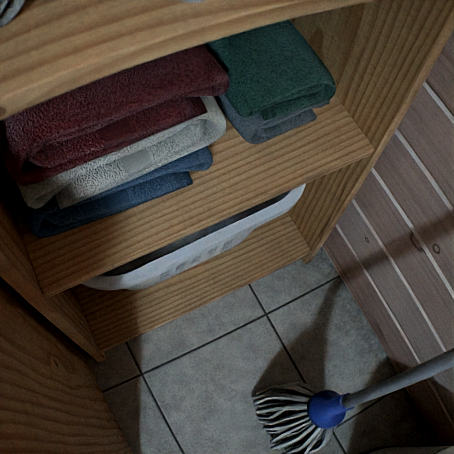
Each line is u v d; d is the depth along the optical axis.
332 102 0.725
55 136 0.436
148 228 0.616
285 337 1.072
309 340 1.073
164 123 0.496
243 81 0.622
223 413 0.992
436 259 0.757
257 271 1.048
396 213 0.818
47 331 0.711
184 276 1.031
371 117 0.671
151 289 1.013
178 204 0.633
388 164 0.782
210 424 0.979
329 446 0.973
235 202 0.640
